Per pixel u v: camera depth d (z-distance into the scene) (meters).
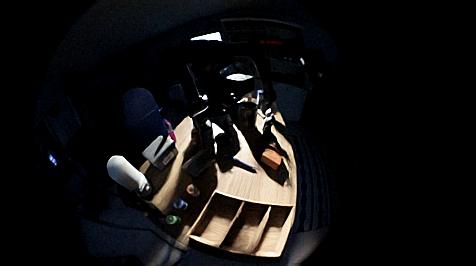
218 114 0.198
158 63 2.355
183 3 0.435
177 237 0.134
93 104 2.524
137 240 0.360
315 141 0.742
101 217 0.435
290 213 0.085
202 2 0.444
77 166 0.645
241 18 0.626
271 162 0.235
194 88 0.386
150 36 1.373
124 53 1.581
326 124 0.615
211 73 0.165
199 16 0.932
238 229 0.127
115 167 0.167
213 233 0.134
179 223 0.172
